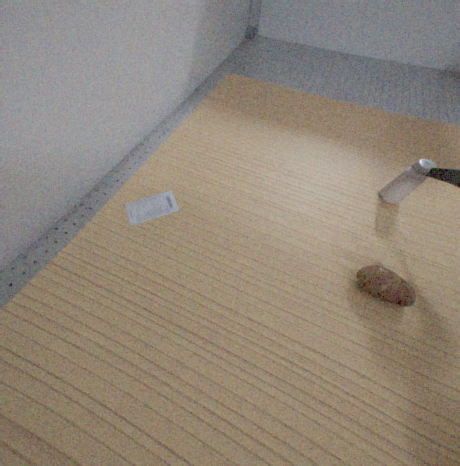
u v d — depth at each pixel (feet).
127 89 1.635
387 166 1.974
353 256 1.468
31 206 1.306
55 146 1.306
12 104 1.075
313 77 2.820
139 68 1.674
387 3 2.759
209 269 1.365
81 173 1.524
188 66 2.242
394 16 2.817
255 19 3.234
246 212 1.615
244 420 0.994
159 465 0.913
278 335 1.185
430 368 1.150
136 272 1.329
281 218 1.603
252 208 1.638
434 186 1.862
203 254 1.417
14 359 1.077
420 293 1.357
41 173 1.289
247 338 1.169
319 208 1.674
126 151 1.847
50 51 1.142
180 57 2.077
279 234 1.529
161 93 1.998
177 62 2.060
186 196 1.665
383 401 1.064
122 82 1.576
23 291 1.240
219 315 1.224
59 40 1.162
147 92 1.832
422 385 1.109
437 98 2.638
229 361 1.109
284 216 1.615
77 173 1.496
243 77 2.722
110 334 1.146
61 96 1.248
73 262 1.342
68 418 0.975
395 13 2.796
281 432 0.981
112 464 0.911
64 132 1.325
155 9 1.644
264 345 1.156
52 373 1.053
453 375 1.142
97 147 1.568
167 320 1.195
